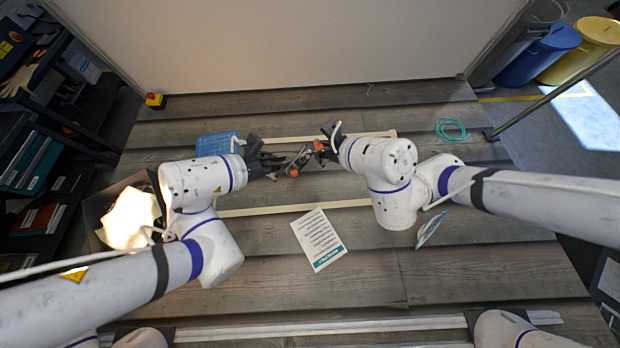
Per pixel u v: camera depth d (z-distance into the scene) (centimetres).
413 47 95.5
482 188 35.6
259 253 76.2
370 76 109.8
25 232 135.5
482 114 101.0
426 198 45.9
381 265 73.0
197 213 45.7
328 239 77.4
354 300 68.7
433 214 80.3
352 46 93.4
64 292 23.9
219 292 71.1
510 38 150.5
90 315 25.0
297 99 109.6
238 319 67.5
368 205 82.8
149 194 79.8
